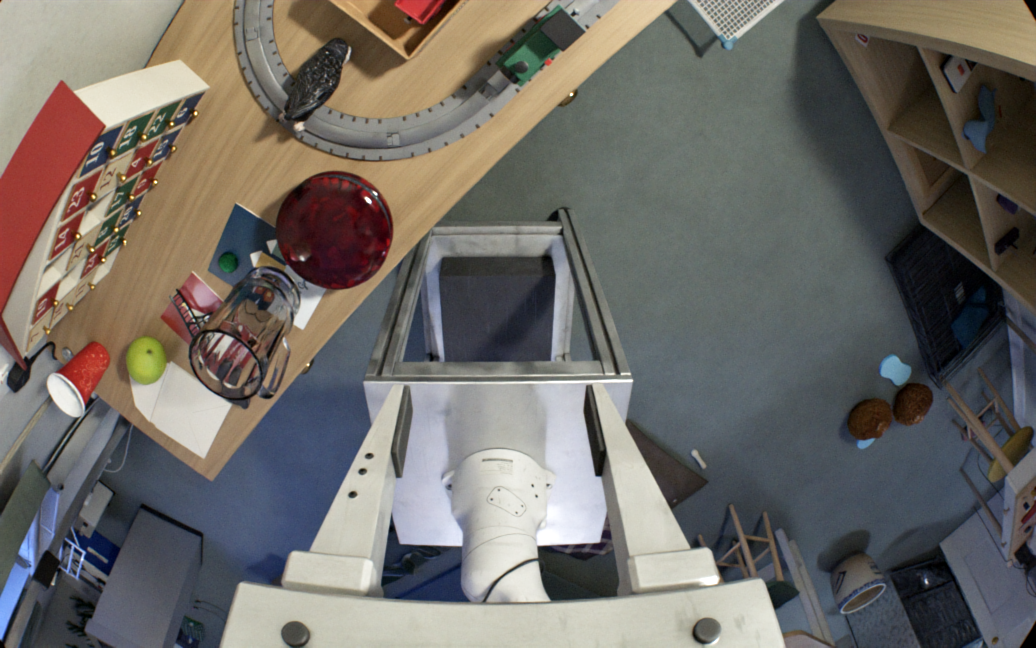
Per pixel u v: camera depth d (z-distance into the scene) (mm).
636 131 1275
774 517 2159
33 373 675
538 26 439
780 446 1898
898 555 2614
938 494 2276
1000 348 1711
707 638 88
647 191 1361
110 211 447
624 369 787
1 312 284
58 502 1036
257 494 1973
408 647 90
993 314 1482
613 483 145
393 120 508
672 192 1362
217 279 599
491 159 539
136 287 599
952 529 2577
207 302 614
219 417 713
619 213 1393
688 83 1205
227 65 465
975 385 1821
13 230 276
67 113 276
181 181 529
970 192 1124
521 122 519
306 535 2116
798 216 1396
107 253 525
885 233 1420
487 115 510
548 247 1279
